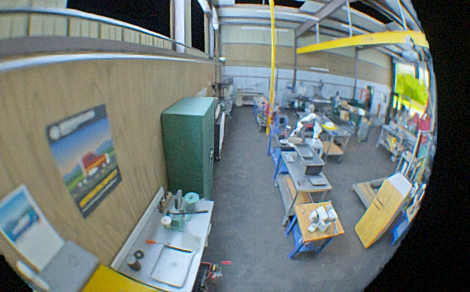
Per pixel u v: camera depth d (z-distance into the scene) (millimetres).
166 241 1144
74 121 687
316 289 732
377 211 987
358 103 6772
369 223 1050
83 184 721
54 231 446
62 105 608
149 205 1498
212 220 2277
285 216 1986
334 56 7339
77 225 611
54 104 560
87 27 867
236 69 9159
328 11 3873
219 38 9025
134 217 1208
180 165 1868
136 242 1095
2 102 287
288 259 1377
